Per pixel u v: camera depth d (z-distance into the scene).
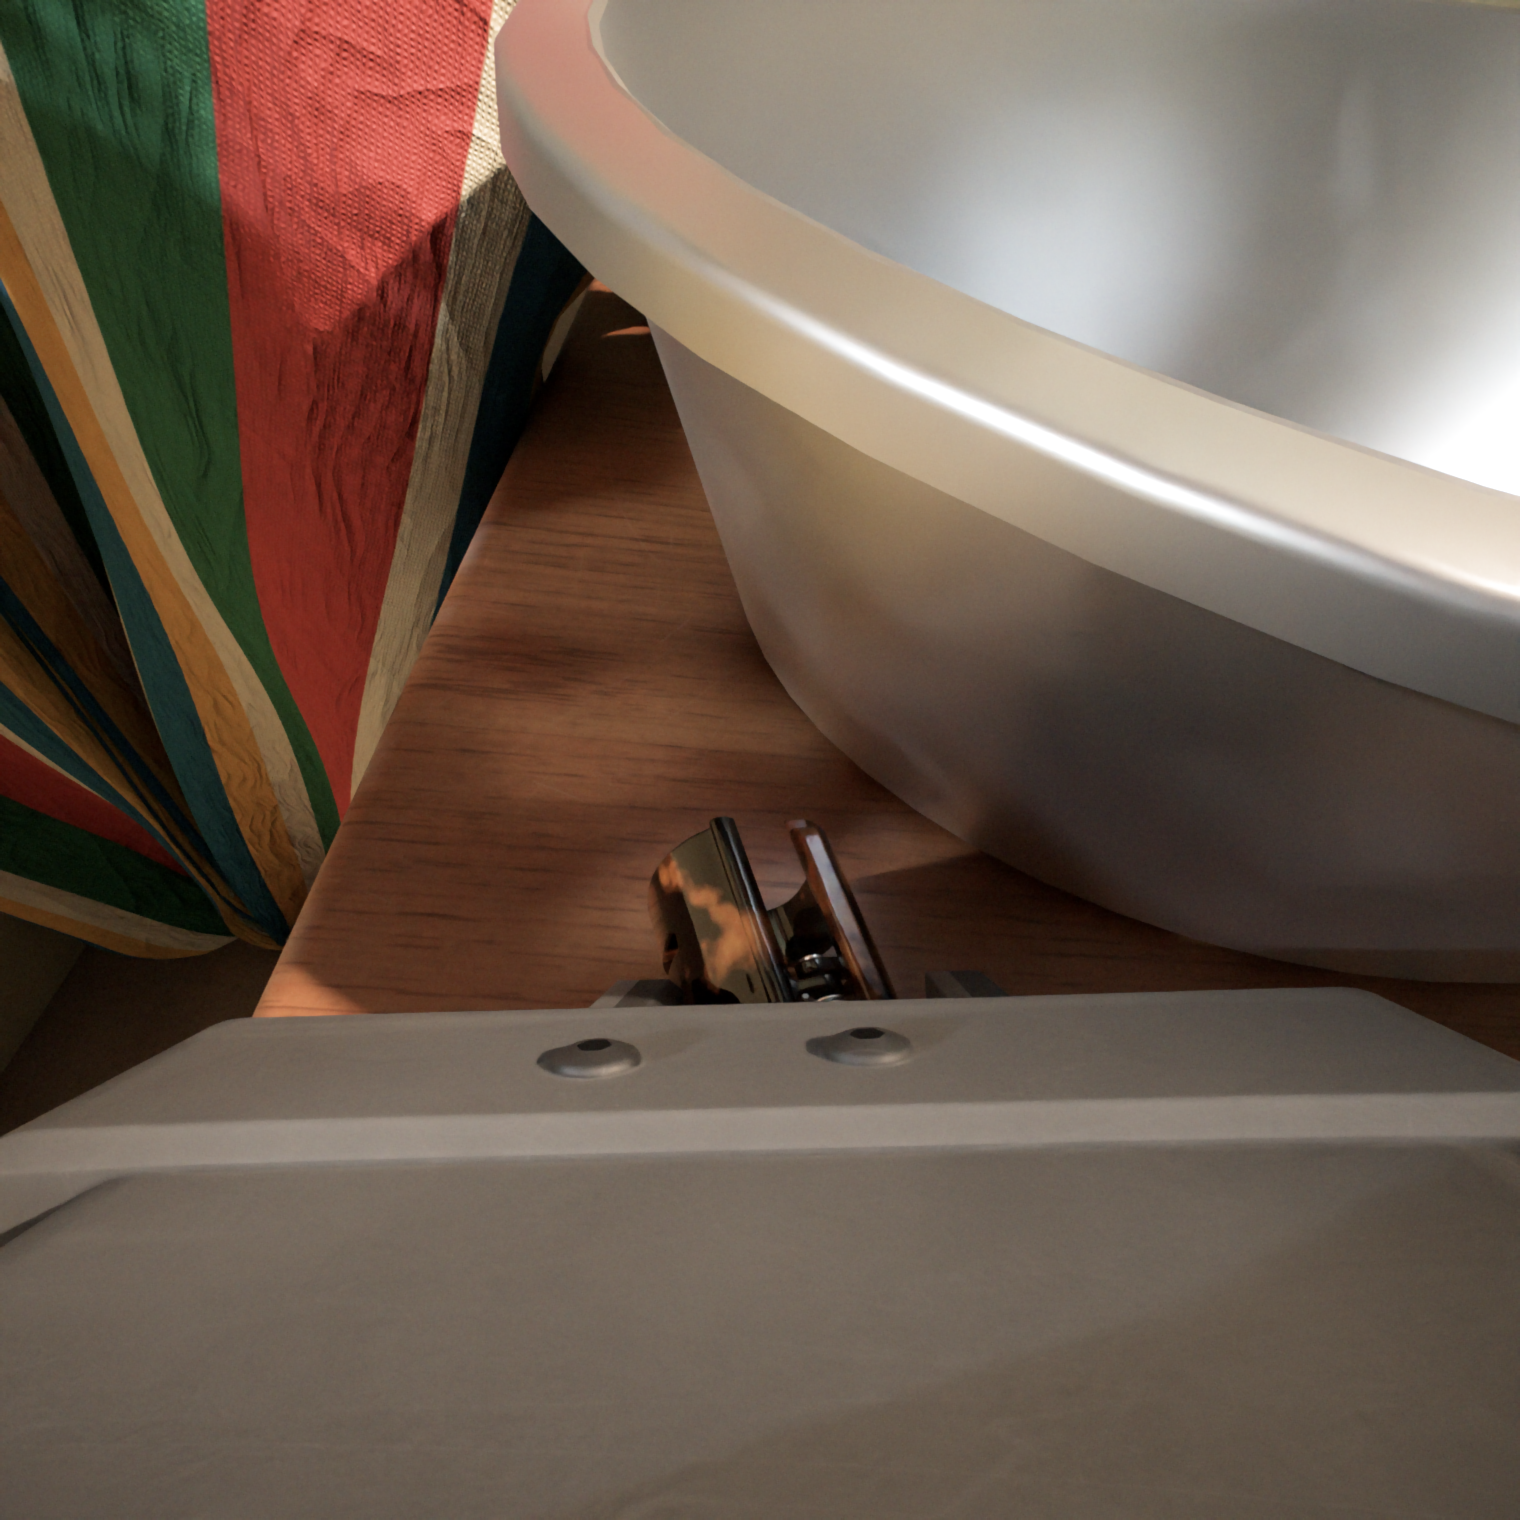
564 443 0.294
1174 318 0.321
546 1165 0.056
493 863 0.184
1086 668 0.115
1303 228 0.305
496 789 0.197
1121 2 0.264
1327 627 0.073
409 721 0.206
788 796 0.205
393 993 0.163
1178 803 0.133
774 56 0.219
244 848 0.683
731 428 0.138
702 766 0.208
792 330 0.087
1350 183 0.297
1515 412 0.310
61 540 0.480
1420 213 0.298
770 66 0.219
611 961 0.173
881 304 0.086
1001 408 0.078
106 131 0.225
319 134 0.217
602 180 0.102
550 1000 0.166
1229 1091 0.058
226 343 0.259
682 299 0.096
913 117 0.257
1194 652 0.101
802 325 0.086
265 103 0.214
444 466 0.284
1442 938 0.146
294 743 0.538
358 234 0.232
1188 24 0.271
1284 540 0.071
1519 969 0.161
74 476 0.388
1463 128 0.286
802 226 0.094
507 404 0.285
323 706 0.385
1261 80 0.282
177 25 0.206
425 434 0.274
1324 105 0.286
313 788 0.606
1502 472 0.316
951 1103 0.058
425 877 0.180
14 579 0.464
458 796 0.194
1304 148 0.292
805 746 0.216
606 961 0.172
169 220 0.237
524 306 0.262
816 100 0.234
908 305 0.085
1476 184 0.291
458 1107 0.060
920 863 0.197
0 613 0.492
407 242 0.234
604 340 0.347
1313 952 0.173
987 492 0.082
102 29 0.209
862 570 0.133
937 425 0.081
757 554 0.168
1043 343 0.082
